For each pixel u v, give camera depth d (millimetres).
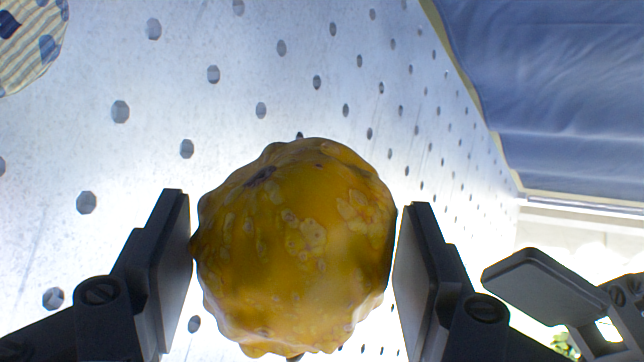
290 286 125
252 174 142
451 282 114
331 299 131
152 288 115
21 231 217
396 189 549
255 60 340
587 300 177
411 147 572
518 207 1104
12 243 214
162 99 279
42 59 213
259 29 340
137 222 273
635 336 179
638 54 539
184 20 285
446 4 582
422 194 614
